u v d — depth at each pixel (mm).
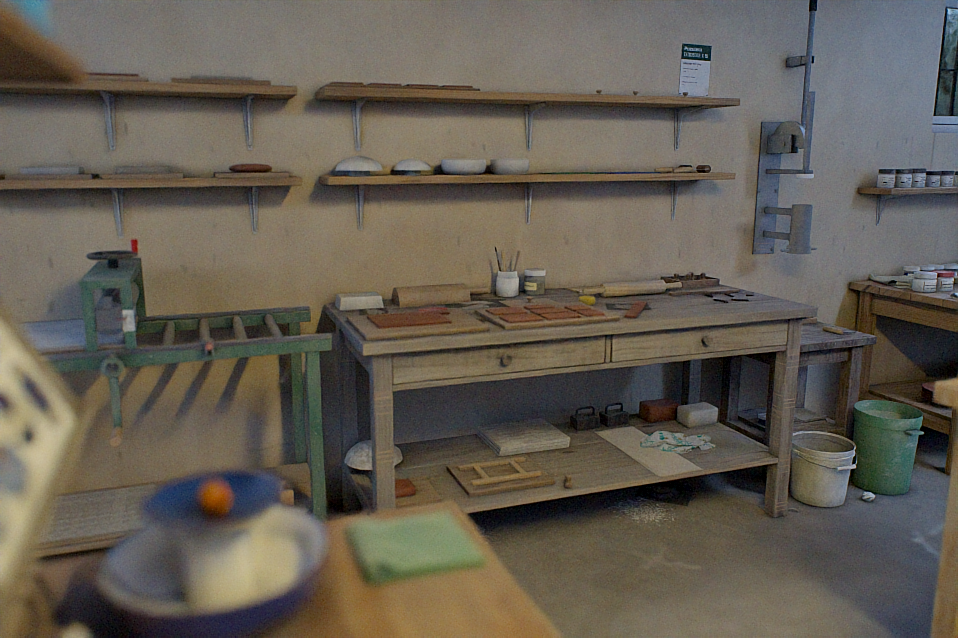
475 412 3276
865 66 3624
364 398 3098
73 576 1097
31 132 2539
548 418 3402
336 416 3072
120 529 2375
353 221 2950
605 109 3217
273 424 2993
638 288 3086
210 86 2493
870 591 2508
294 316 2802
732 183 3496
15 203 2561
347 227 2947
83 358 2166
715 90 3376
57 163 2581
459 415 3253
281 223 2862
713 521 2995
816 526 2952
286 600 934
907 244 3919
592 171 3250
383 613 1006
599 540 2848
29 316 2638
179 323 2673
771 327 2845
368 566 1088
